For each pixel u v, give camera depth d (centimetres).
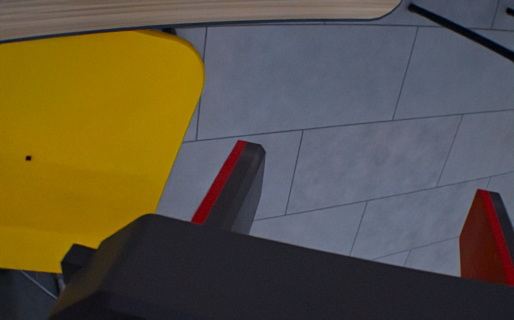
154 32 67.7
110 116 70.6
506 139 187.6
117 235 10.7
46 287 120.1
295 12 37.8
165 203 144.2
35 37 31.7
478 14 146.5
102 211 79.1
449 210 198.8
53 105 66.5
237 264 9.6
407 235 196.9
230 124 137.1
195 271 9.3
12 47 59.7
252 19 36.9
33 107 65.5
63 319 9.3
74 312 9.1
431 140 170.5
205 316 8.5
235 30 122.1
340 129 152.3
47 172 72.0
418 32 142.2
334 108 146.9
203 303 8.7
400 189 178.8
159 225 10.2
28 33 31.3
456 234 211.6
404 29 139.8
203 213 12.6
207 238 10.1
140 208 81.0
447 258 220.3
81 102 67.8
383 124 157.7
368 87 147.1
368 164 165.3
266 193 156.0
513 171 202.5
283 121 143.0
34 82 63.5
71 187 74.9
